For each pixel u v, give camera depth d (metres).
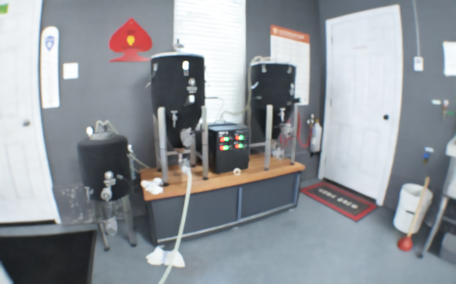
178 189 1.382
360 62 1.972
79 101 1.487
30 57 1.227
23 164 1.348
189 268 1.235
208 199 1.497
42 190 1.454
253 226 1.714
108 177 1.199
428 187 1.376
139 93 1.688
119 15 1.472
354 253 1.255
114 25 1.476
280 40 2.167
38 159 1.405
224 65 1.995
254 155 2.175
